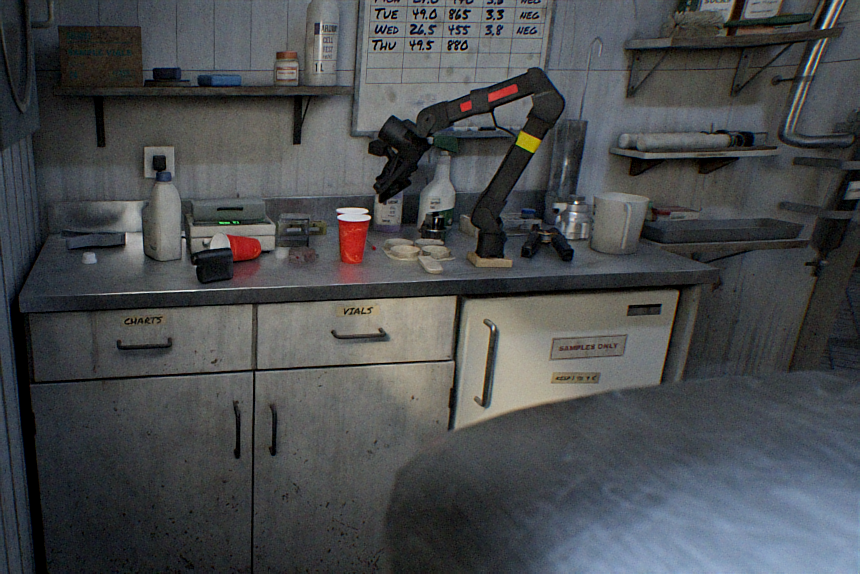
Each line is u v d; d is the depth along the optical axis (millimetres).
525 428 392
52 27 1825
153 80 1787
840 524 307
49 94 1874
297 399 1598
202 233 1727
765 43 1936
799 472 343
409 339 1589
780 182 2258
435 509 320
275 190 2039
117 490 1607
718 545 289
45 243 1869
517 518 311
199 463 1615
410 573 290
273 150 2002
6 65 800
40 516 1768
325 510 1703
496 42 1980
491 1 1942
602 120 2112
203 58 1899
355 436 1649
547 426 393
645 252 1774
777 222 2059
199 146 1970
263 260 1703
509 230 2002
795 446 368
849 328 3846
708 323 2390
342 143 2023
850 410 412
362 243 1654
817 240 2152
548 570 278
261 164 2010
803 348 2462
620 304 1675
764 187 2256
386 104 1992
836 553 289
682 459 354
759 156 2220
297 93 1766
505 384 1701
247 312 1514
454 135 1996
